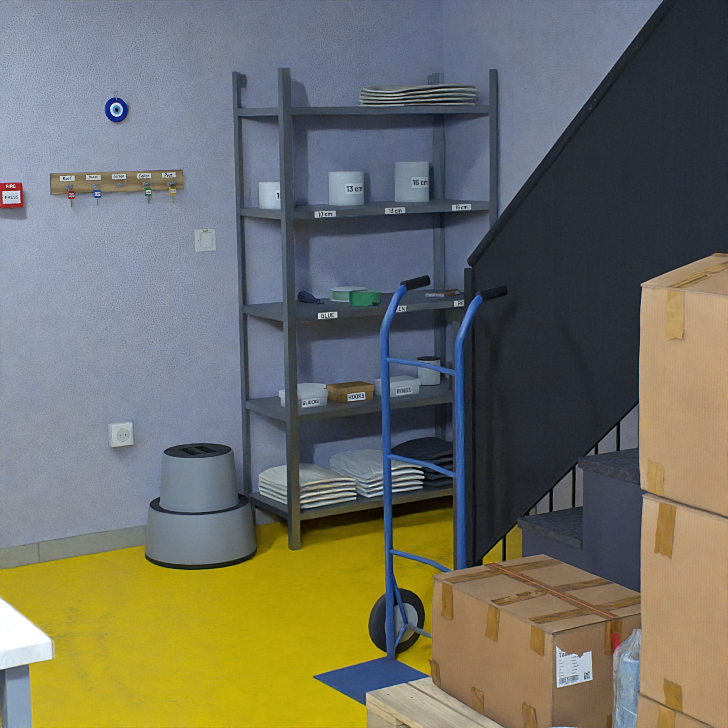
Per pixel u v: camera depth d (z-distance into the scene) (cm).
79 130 542.7
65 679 437.3
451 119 620.6
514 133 585.2
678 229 367.8
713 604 286.9
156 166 560.3
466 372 449.2
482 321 441.8
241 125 575.9
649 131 373.3
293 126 588.5
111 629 480.3
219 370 585.0
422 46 615.2
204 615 492.7
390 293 617.8
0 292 535.0
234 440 592.5
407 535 584.6
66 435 555.0
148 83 554.4
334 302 589.5
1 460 543.1
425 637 468.6
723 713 287.6
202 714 409.9
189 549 542.6
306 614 492.2
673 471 294.2
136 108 553.2
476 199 610.9
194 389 580.4
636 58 374.8
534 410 424.3
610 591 369.9
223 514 545.3
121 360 562.8
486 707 367.3
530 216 417.5
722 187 353.8
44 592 519.5
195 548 542.5
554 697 343.4
